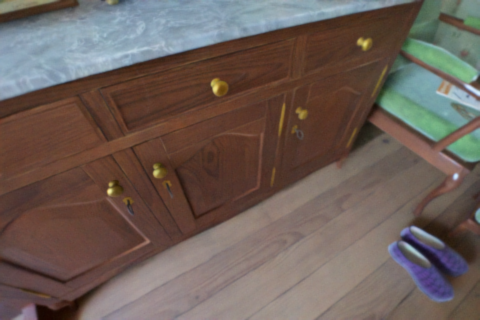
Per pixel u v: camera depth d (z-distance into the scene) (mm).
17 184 388
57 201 457
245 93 525
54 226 498
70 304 782
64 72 302
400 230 1015
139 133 451
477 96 669
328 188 1168
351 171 1240
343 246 971
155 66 379
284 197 1134
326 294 851
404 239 975
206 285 874
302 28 481
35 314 724
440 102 924
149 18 420
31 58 318
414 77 1056
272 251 960
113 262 723
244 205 940
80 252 606
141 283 876
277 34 459
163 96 424
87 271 688
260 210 1088
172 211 699
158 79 396
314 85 637
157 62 376
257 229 1025
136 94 394
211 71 440
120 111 400
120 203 557
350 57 634
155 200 620
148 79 387
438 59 716
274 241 989
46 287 630
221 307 825
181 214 737
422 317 793
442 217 1054
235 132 601
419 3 627
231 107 532
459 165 817
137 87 387
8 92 283
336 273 900
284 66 529
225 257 944
